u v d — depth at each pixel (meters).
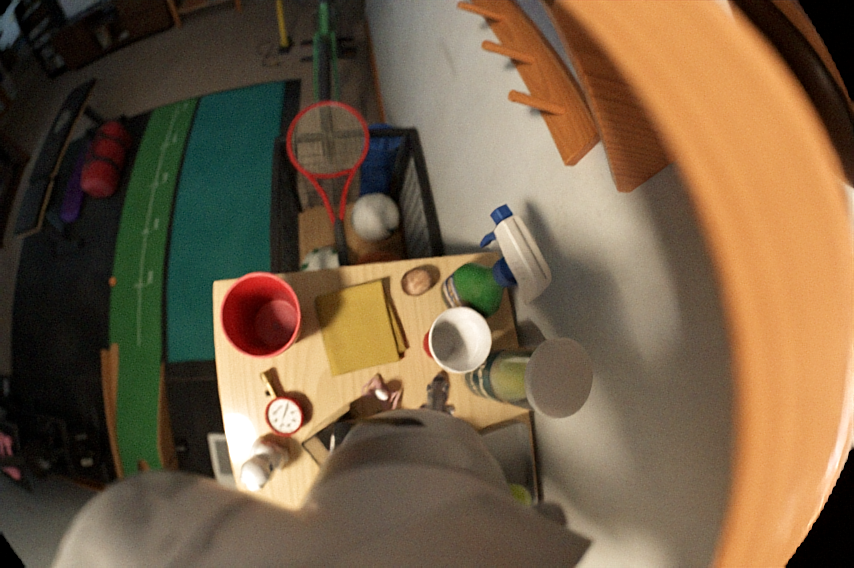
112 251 1.192
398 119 1.243
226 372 0.394
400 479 0.066
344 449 0.092
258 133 1.514
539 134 0.374
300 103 1.627
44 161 0.813
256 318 0.417
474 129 0.568
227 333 0.327
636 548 0.194
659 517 0.180
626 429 0.257
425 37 0.743
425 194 0.872
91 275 1.129
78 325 1.039
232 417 0.377
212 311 1.223
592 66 0.101
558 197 0.361
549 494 0.395
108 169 1.137
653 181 0.213
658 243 0.219
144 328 1.132
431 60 0.732
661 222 0.213
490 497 0.062
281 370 0.410
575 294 0.351
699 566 0.099
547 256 0.403
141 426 0.939
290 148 0.834
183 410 1.074
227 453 1.040
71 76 1.463
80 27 1.054
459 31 0.532
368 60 1.825
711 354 0.163
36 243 1.061
